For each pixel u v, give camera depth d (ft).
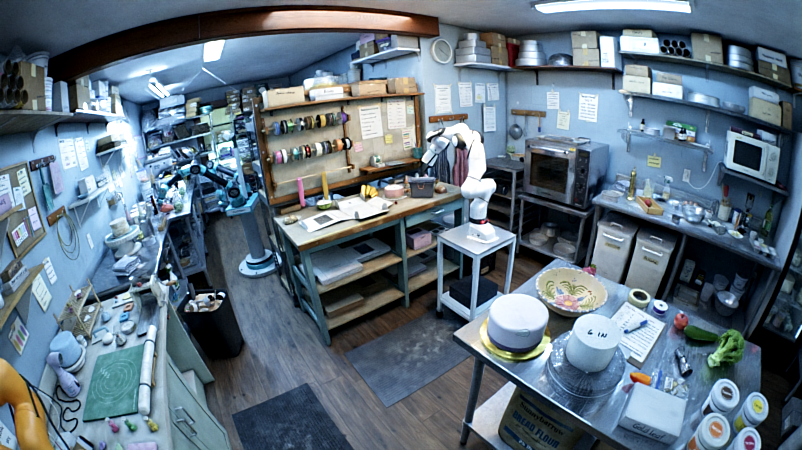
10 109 1.271
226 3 4.241
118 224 5.267
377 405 5.363
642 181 7.273
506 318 2.928
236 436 4.473
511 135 10.972
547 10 5.521
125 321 3.427
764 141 3.021
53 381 1.905
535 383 2.474
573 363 2.304
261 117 6.452
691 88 5.044
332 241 6.321
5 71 0.919
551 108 9.406
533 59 8.303
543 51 8.797
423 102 8.772
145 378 2.401
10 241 1.797
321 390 5.750
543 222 10.866
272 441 4.468
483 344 3.087
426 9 6.658
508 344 2.845
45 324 2.302
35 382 1.501
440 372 6.041
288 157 7.146
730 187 4.759
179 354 5.152
